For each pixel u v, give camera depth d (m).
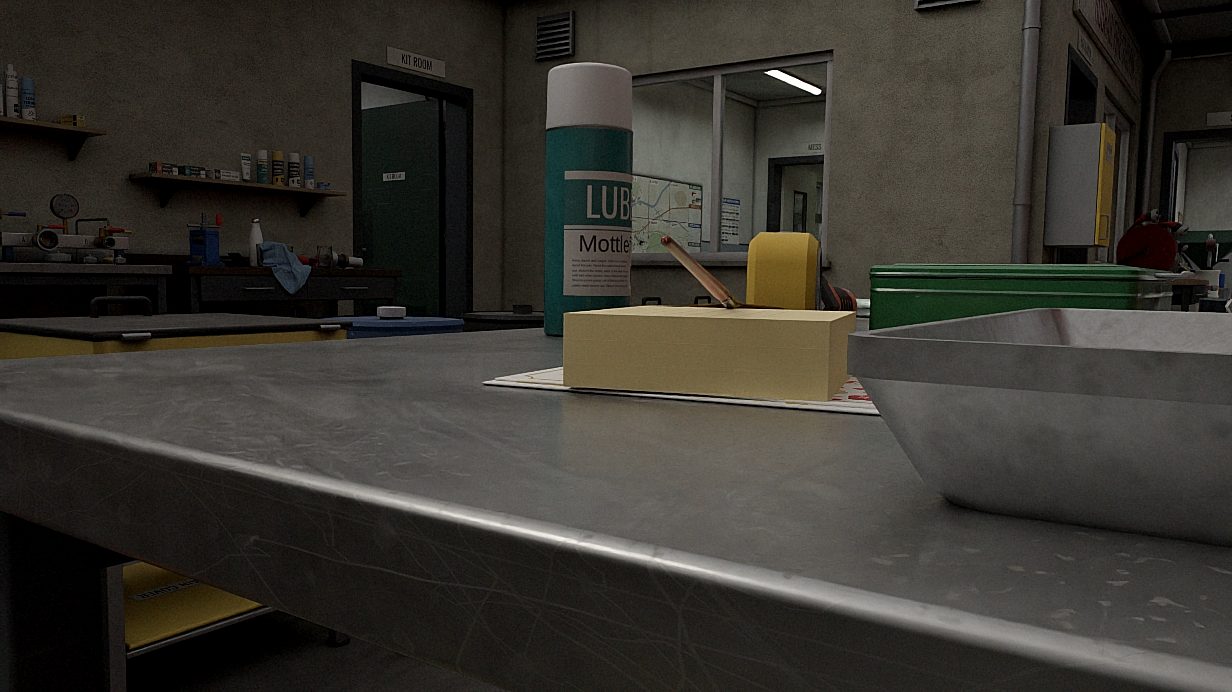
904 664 0.131
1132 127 7.911
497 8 6.843
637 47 6.251
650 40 6.189
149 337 1.668
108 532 0.260
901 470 0.224
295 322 1.963
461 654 0.182
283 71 5.402
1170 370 0.151
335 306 5.723
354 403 0.324
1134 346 0.374
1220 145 12.660
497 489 0.198
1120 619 0.127
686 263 0.318
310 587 0.209
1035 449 0.170
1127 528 0.170
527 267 6.923
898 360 0.175
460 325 2.422
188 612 1.868
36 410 0.297
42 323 1.795
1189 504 0.161
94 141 4.559
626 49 6.302
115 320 1.935
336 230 5.780
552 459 0.231
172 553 0.242
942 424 0.177
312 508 0.207
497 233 6.993
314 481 0.208
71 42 4.445
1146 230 6.306
